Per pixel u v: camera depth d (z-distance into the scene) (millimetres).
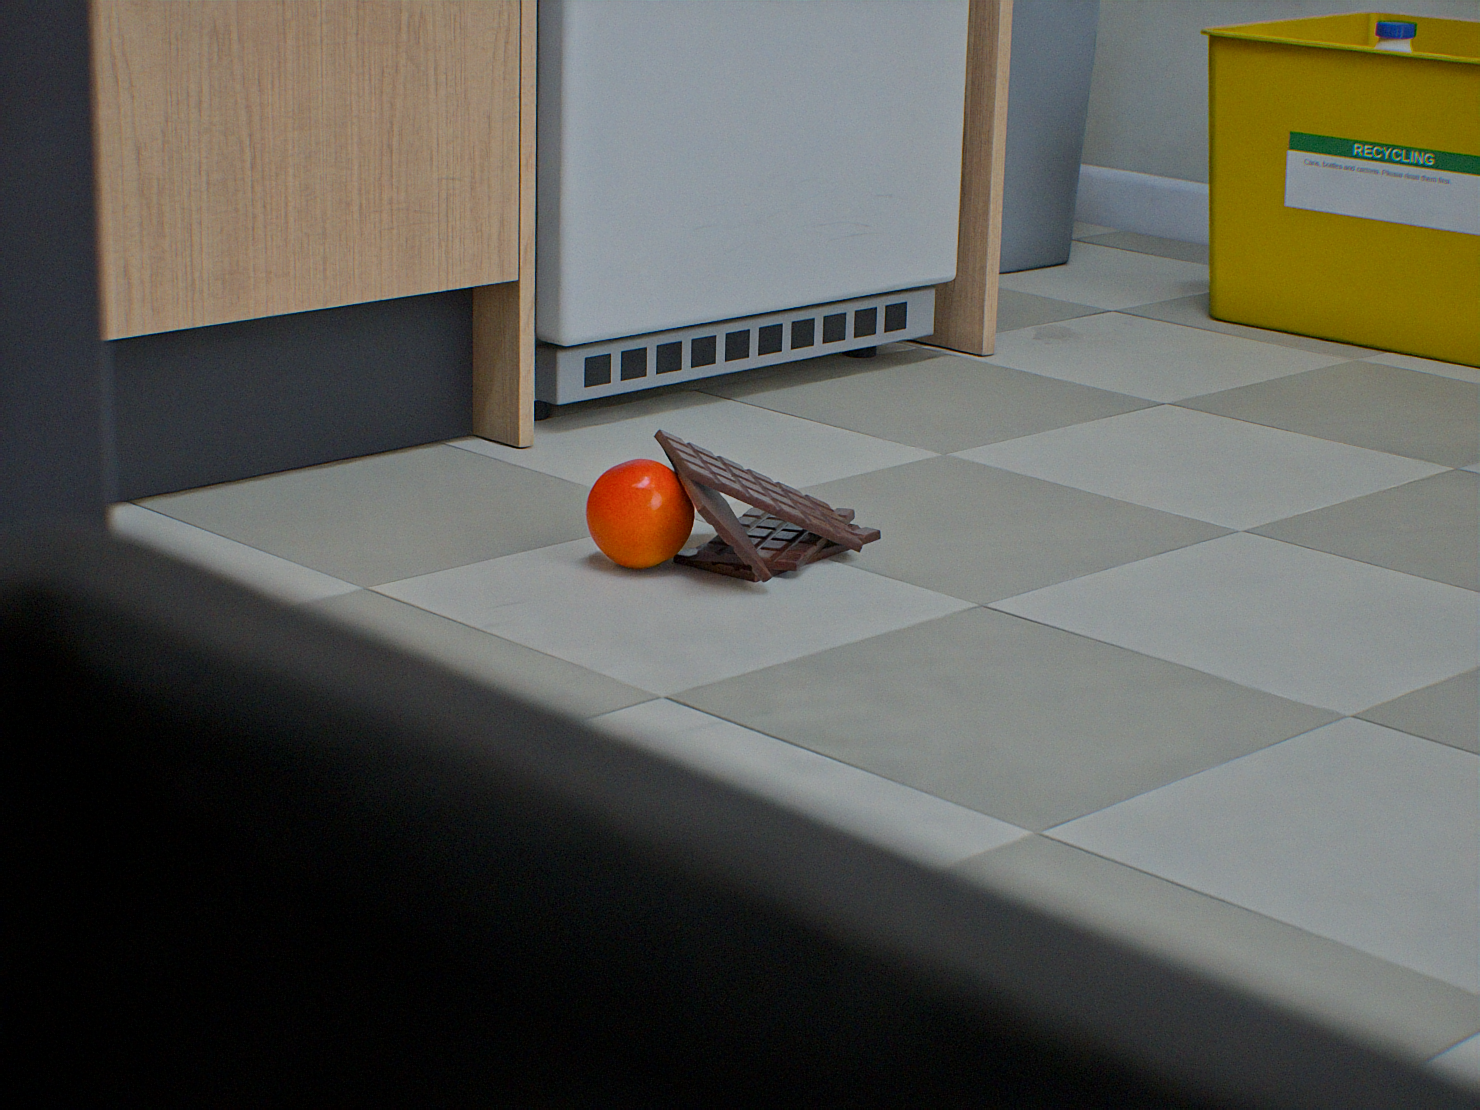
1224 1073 197
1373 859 1600
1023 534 2220
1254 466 2444
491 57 2316
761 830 238
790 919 222
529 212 2380
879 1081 217
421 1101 286
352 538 2160
